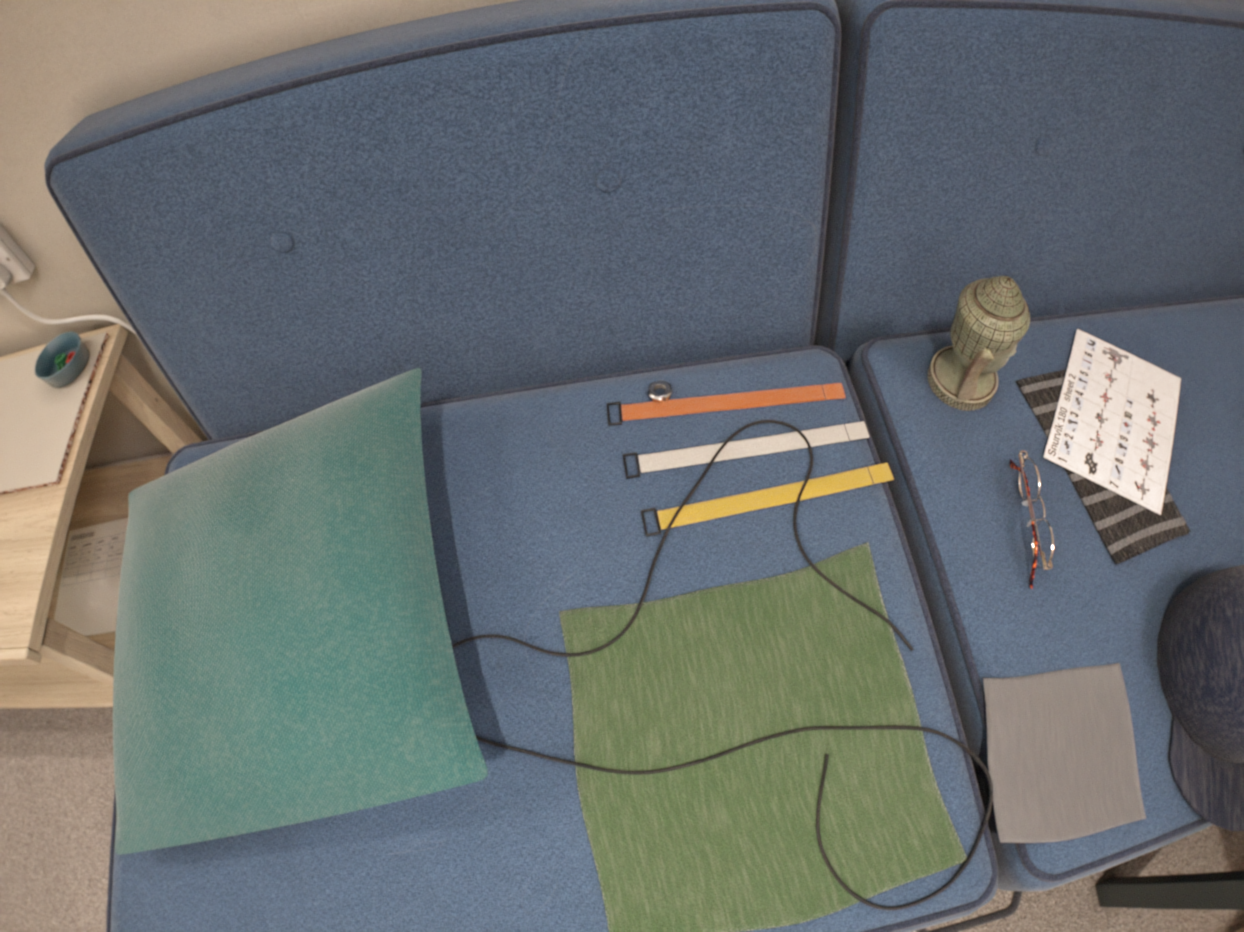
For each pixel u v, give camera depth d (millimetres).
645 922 506
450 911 518
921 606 638
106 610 986
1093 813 512
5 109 611
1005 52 620
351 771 490
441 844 549
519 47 588
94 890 870
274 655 513
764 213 747
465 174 672
